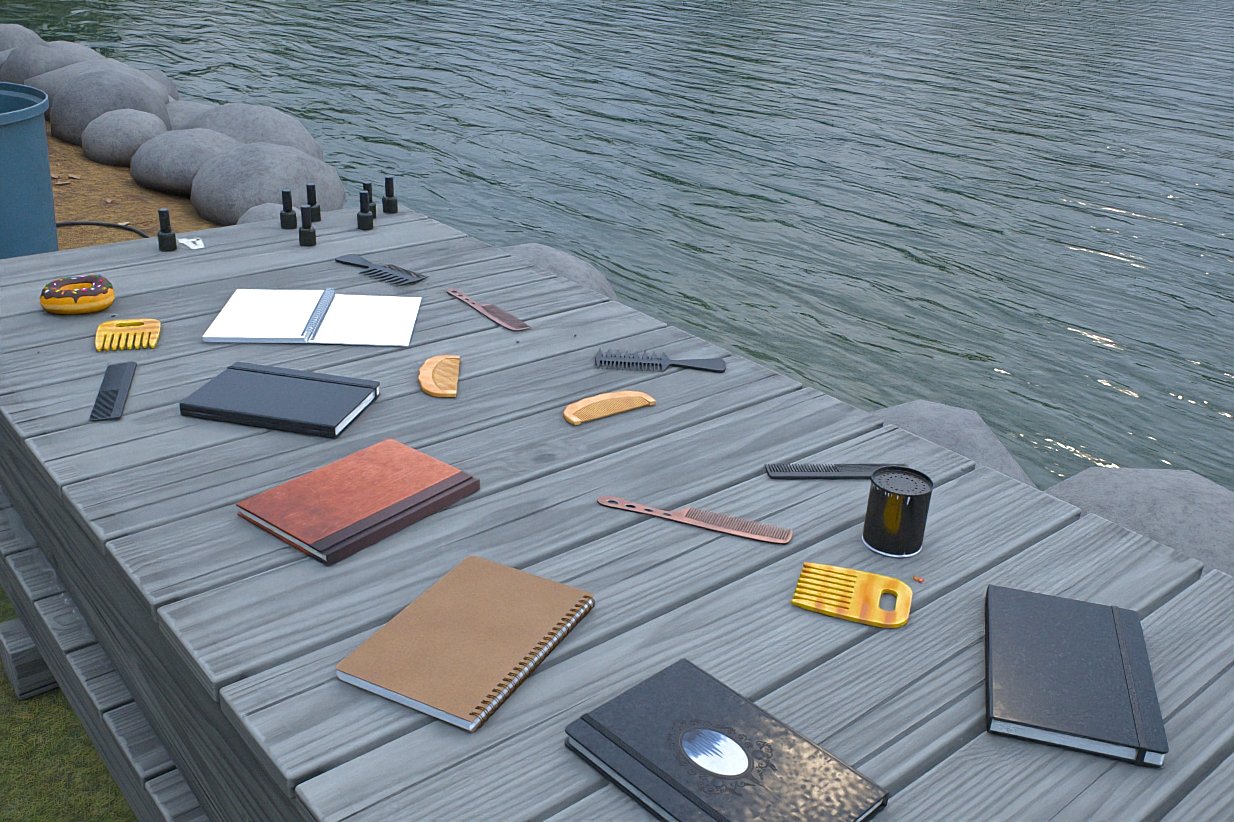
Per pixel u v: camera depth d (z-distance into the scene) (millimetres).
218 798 1169
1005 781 912
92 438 1371
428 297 1876
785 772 885
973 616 1118
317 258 2031
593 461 1375
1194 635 1108
